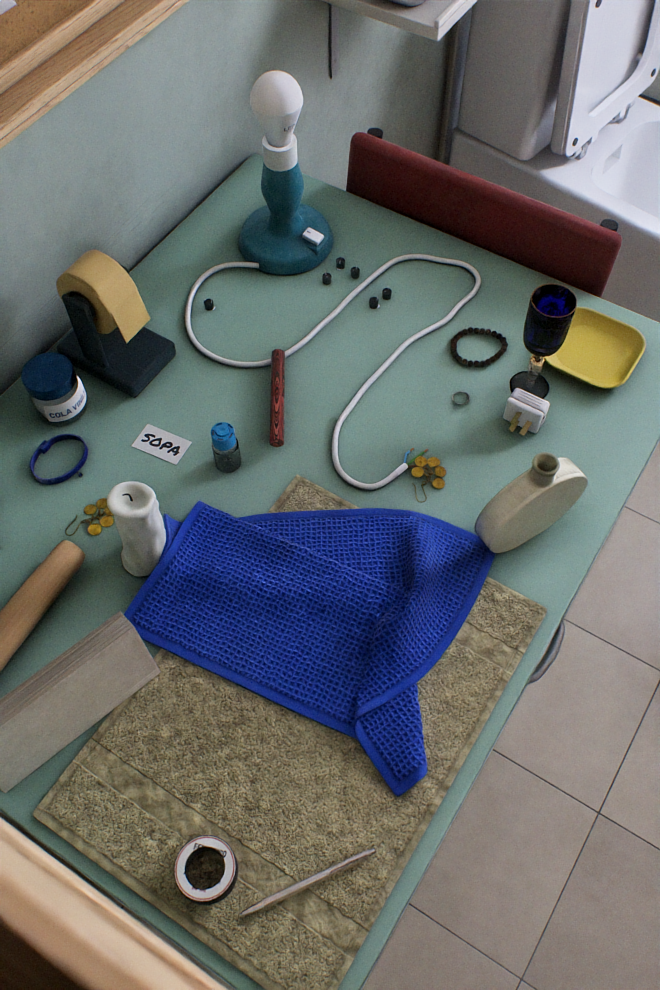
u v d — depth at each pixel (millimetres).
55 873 424
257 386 1055
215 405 1041
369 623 882
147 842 784
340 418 1021
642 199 1952
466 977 1393
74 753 830
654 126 1871
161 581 900
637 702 1621
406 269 1154
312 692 851
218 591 901
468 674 862
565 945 1415
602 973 1394
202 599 902
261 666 865
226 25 1110
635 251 1739
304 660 868
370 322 1107
